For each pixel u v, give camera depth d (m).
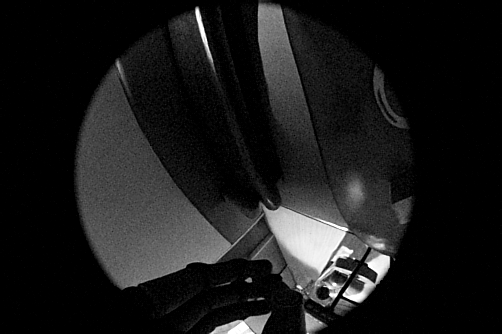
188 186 1.050
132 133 0.798
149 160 0.971
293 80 0.585
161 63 0.513
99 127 0.535
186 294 0.060
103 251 0.588
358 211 0.260
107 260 0.603
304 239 1.768
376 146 0.151
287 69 0.555
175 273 0.077
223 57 0.428
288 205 1.539
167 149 0.854
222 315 0.080
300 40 0.131
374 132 0.142
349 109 0.162
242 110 0.636
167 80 0.621
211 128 0.857
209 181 1.156
